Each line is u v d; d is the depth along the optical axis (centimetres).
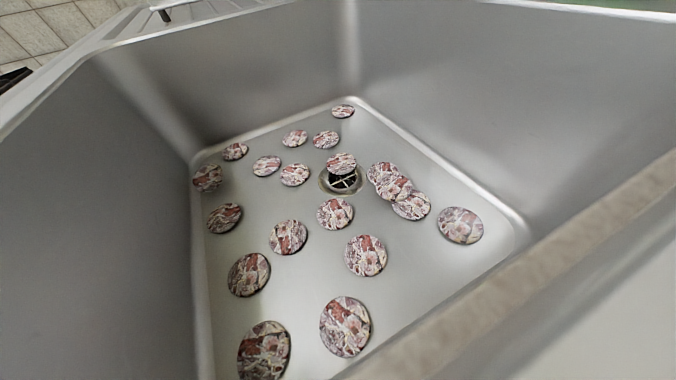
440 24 27.0
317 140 41.9
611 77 16.6
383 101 43.6
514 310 7.2
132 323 17.0
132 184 24.6
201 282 26.6
